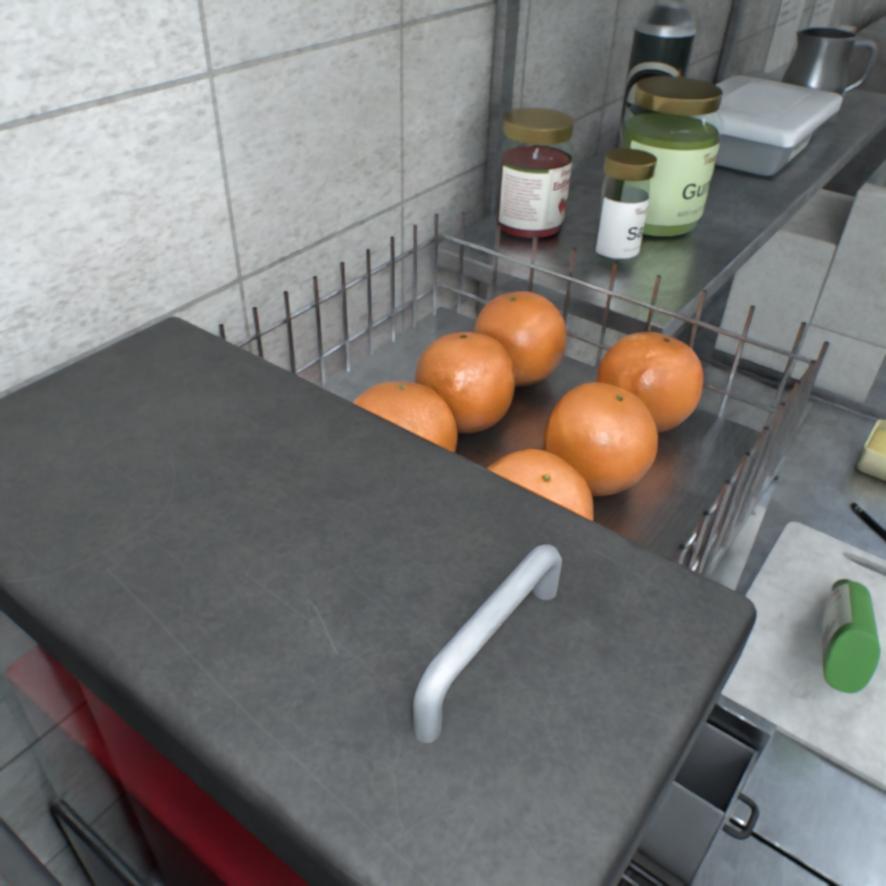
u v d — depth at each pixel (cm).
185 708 28.4
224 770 26.9
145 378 44.2
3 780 62.4
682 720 28.6
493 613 28.2
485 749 27.4
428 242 70.8
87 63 45.6
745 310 156.9
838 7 170.6
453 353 57.5
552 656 30.5
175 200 54.1
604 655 30.6
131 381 44.0
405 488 37.7
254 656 30.2
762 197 91.1
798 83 110.4
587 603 32.6
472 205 84.5
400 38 65.6
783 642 108.6
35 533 34.8
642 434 52.5
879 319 142.6
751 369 162.4
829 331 149.0
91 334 52.9
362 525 35.7
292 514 36.2
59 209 47.7
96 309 52.5
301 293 68.1
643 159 70.9
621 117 91.7
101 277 51.9
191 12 49.6
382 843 24.9
